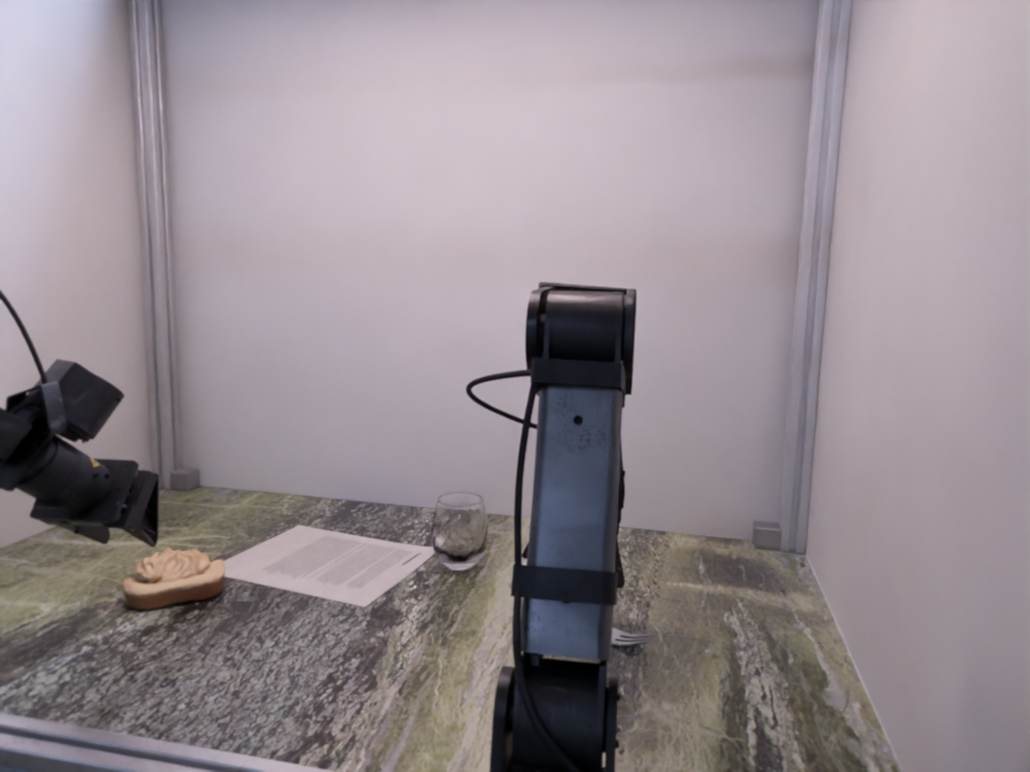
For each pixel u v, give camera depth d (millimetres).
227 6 1340
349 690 780
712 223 1200
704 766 674
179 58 1375
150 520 887
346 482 1413
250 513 1330
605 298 529
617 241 1238
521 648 470
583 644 464
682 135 1193
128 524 816
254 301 1406
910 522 683
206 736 701
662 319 1238
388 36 1281
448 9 1251
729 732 724
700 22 1165
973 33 599
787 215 1173
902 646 689
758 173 1174
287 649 861
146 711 739
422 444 1367
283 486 1445
